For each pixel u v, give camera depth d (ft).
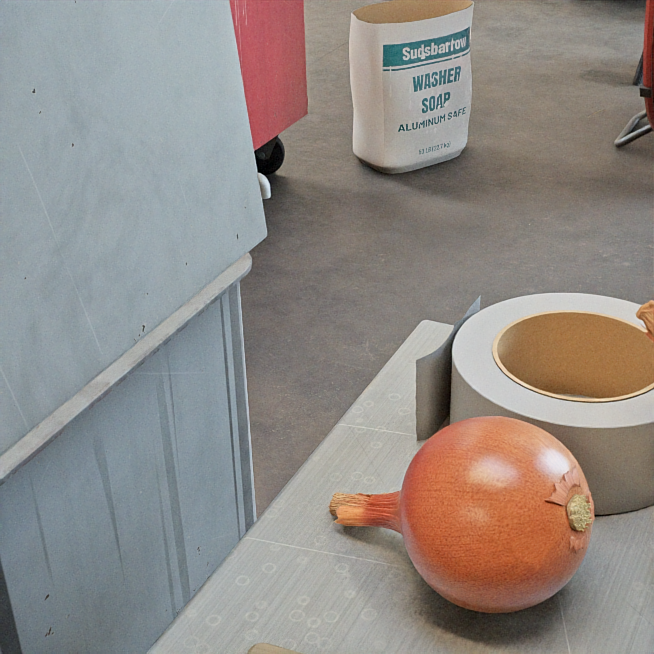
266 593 1.518
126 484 1.944
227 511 2.316
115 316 1.775
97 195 1.704
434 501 1.366
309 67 13.058
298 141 11.057
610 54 13.197
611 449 1.577
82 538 1.856
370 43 9.703
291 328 7.964
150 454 1.996
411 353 2.033
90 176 1.685
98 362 1.749
